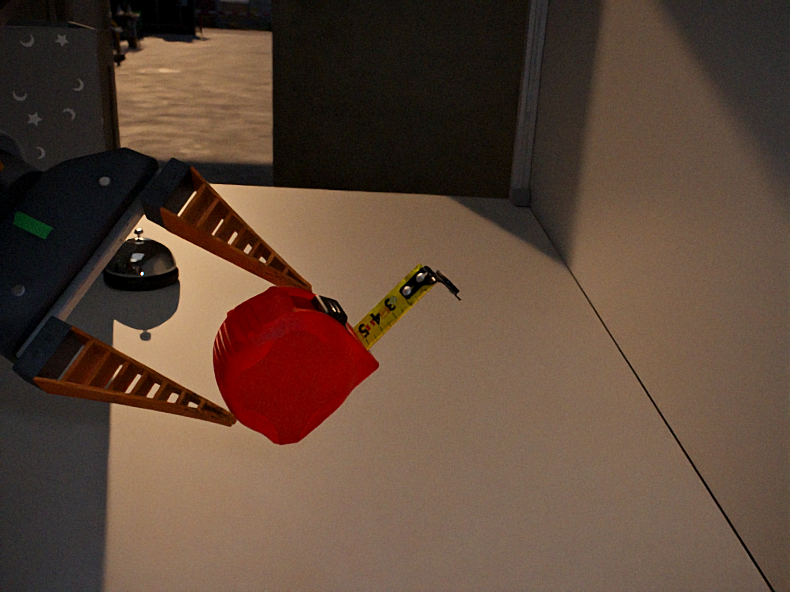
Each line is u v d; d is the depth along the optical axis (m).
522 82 1.317
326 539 0.478
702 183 0.589
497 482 0.546
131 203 0.410
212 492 0.519
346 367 0.388
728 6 0.557
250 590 0.433
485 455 0.579
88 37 0.837
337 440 0.589
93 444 0.568
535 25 1.291
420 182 3.202
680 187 0.635
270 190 1.389
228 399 0.374
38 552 0.455
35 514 0.488
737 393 0.512
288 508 0.506
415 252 1.067
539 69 1.308
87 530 0.476
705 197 0.582
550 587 0.447
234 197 1.325
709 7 0.592
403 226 1.195
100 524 0.482
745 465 0.496
